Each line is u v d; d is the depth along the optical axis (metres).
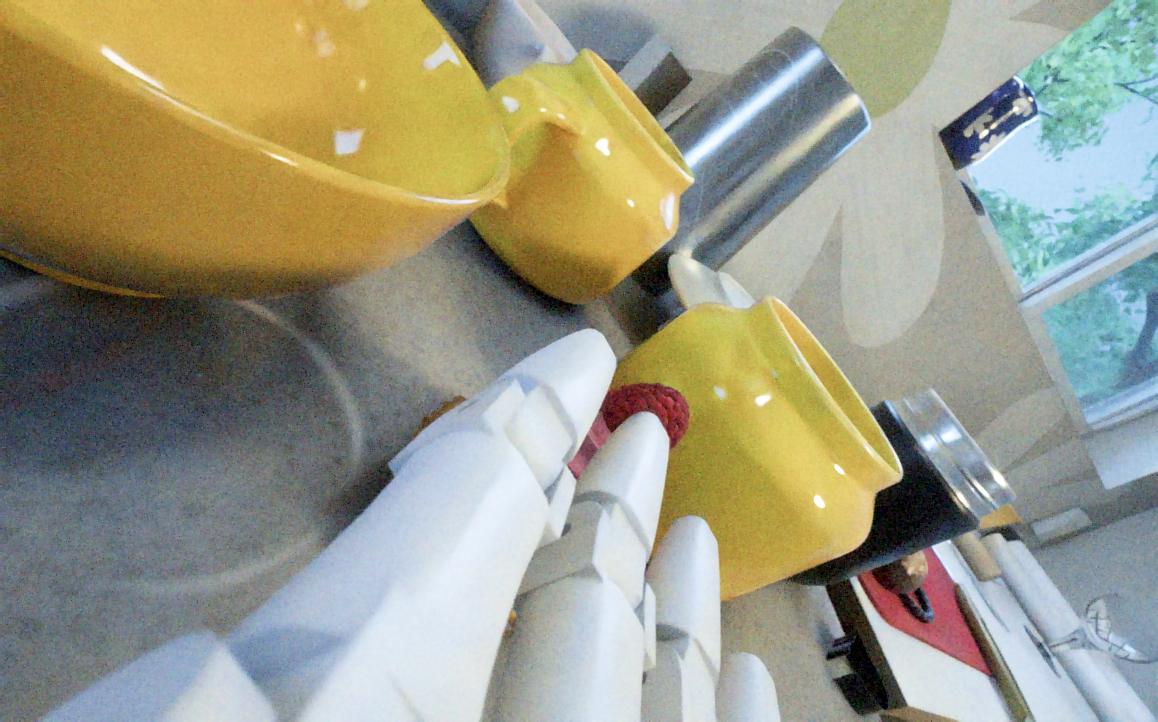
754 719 0.075
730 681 0.082
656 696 0.060
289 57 0.160
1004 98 0.560
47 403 0.100
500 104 0.205
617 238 0.251
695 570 0.081
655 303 0.437
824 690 0.263
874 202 0.641
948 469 0.257
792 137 0.372
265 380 0.136
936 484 0.256
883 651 0.318
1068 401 1.190
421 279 0.212
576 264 0.258
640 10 0.480
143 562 0.097
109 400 0.108
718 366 0.179
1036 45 0.530
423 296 0.207
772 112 0.369
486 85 0.418
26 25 0.052
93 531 0.094
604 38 0.494
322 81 0.163
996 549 1.095
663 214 0.256
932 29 0.512
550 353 0.072
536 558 0.061
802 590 0.316
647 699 0.060
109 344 0.114
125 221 0.073
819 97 0.359
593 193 0.234
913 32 0.512
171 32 0.145
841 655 0.280
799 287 0.725
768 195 0.397
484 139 0.144
